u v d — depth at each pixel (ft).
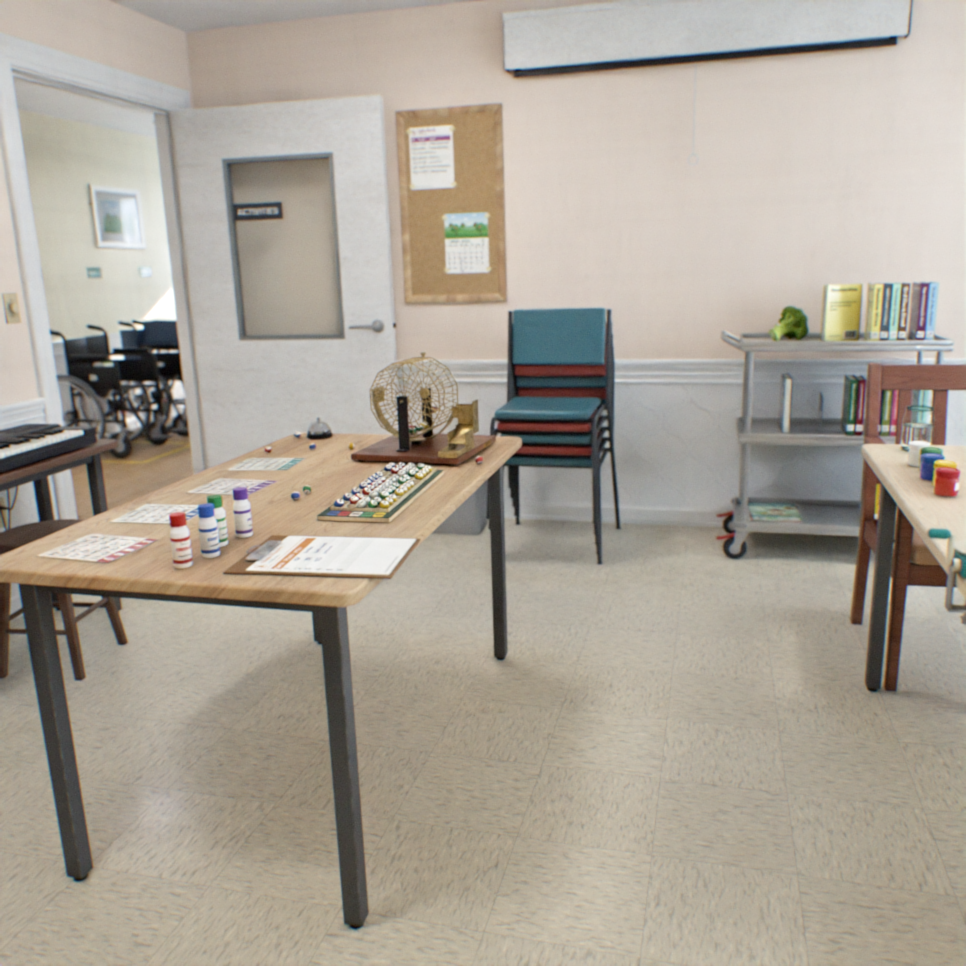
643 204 13.249
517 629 10.403
